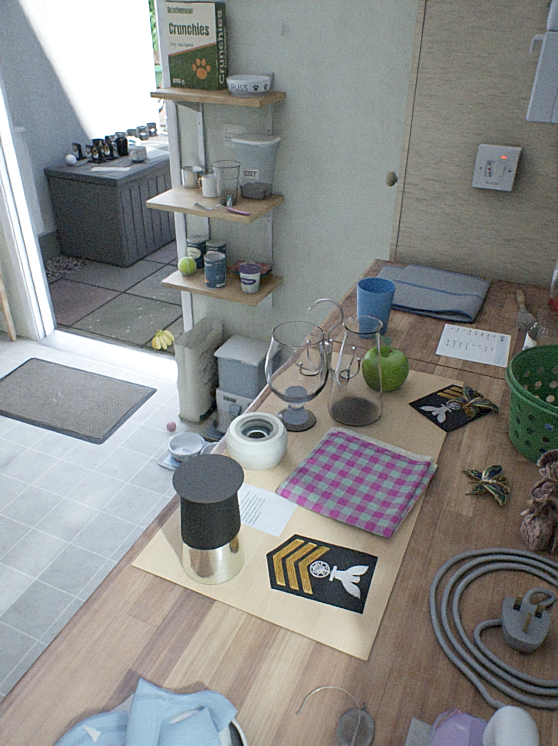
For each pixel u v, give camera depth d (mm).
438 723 526
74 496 2095
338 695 599
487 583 712
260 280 2153
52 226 3842
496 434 948
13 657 1595
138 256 3830
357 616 671
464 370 1106
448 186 1391
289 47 1816
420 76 1302
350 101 1821
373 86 1773
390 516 778
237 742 550
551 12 836
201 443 2301
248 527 780
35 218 3021
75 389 2634
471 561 731
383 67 1736
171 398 2593
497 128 1290
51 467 2219
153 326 3138
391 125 1806
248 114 1973
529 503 808
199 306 2463
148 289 3512
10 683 1536
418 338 1203
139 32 4165
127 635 652
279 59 1846
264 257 2219
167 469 2215
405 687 606
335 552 746
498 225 1388
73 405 2535
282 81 1875
